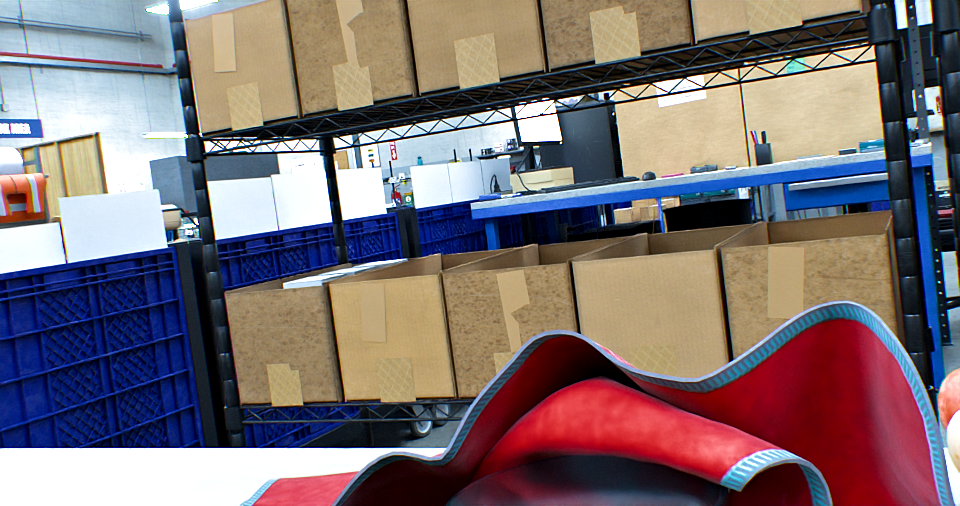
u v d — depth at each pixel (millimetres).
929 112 4586
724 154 4165
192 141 1720
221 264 2936
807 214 12536
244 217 3064
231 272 2957
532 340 215
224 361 1749
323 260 3423
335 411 3383
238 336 1737
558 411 214
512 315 1500
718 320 1364
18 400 2256
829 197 3645
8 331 2249
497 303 1509
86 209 2496
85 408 2427
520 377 221
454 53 1500
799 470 190
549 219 5014
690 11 1350
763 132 3999
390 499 241
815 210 12488
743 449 185
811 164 3655
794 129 4030
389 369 1613
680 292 1384
